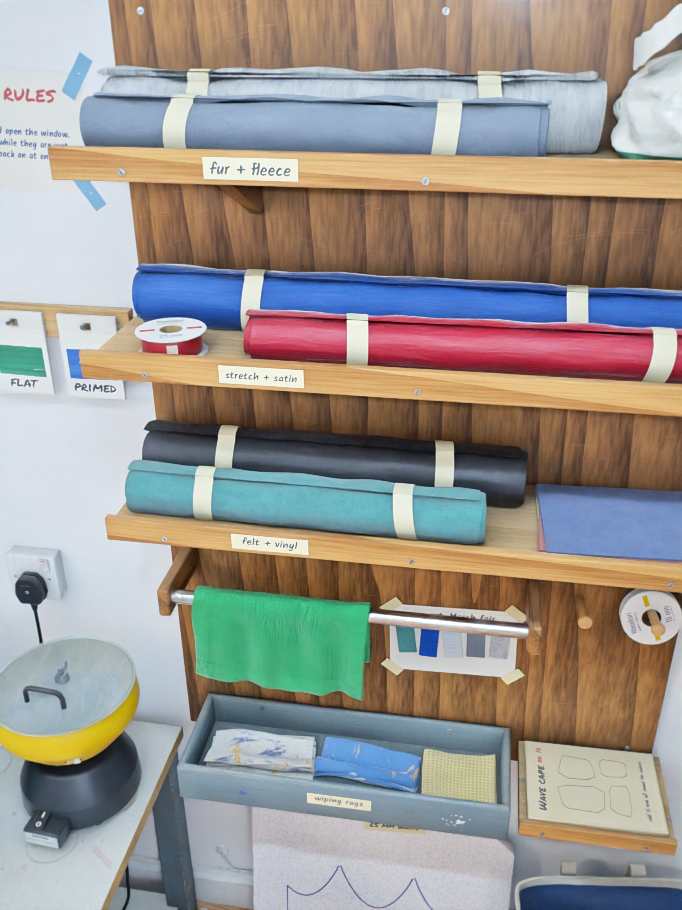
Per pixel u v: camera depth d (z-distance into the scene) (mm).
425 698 1459
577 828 1303
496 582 1330
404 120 878
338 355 1008
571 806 1336
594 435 1193
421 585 1355
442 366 997
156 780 1456
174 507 1147
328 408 1240
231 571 1402
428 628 1250
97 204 1170
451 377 969
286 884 1664
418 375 974
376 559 1098
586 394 953
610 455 1203
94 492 1390
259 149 915
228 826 1709
